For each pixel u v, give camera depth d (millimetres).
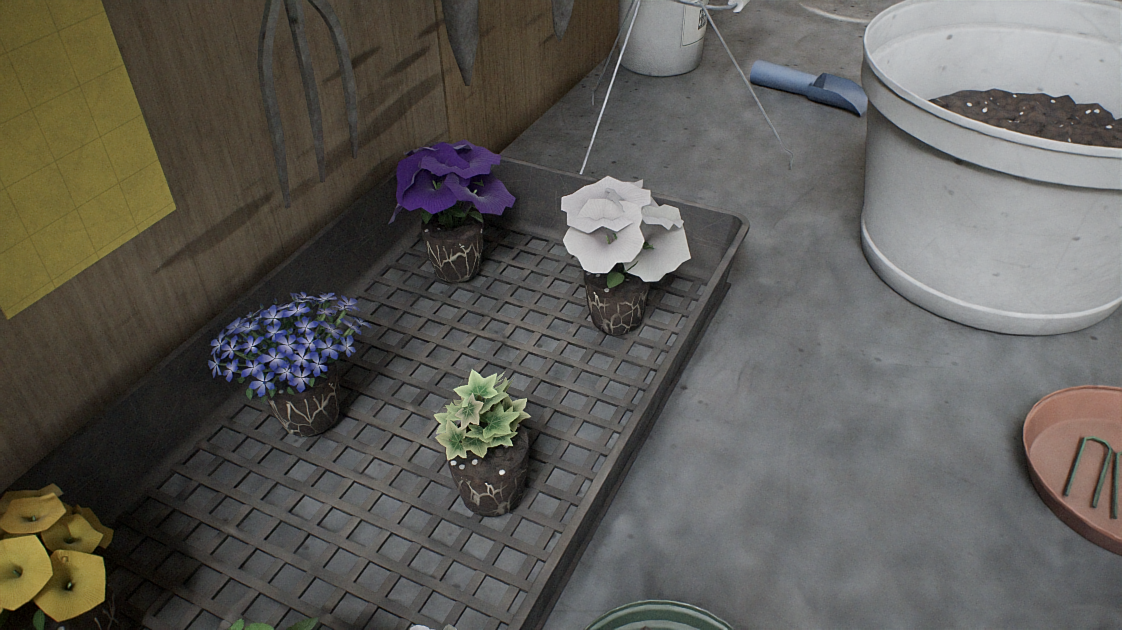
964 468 539
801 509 518
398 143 738
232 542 508
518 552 499
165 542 505
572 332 640
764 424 571
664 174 813
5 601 374
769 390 594
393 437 568
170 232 546
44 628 411
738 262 706
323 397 542
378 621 467
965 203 572
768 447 555
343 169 682
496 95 863
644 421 544
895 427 566
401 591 481
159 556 499
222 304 605
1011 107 712
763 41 1042
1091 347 621
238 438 567
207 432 571
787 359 618
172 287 560
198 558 497
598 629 380
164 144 523
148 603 478
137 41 487
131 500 529
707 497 526
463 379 608
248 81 568
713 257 678
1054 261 573
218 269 592
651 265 585
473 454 490
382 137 715
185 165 542
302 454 555
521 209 740
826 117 892
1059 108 703
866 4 1125
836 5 1124
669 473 541
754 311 659
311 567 491
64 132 388
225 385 585
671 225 577
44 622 412
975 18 706
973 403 581
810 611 467
